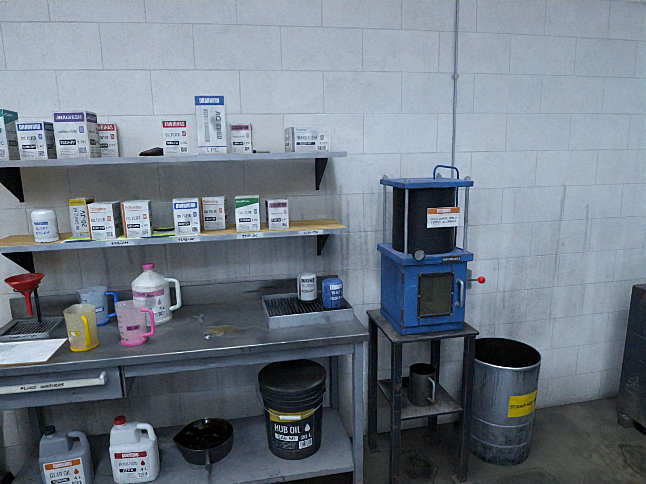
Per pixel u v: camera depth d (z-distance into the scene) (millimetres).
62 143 1781
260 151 2134
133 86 2027
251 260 2288
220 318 2048
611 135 2551
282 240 2299
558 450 2425
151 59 2019
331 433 2236
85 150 1797
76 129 1777
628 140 2580
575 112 2478
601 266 2713
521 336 2697
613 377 2904
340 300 2002
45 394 1666
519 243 2570
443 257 1941
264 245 2286
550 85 2418
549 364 2780
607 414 2738
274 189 2241
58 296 2110
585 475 2228
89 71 1980
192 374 2345
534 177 2507
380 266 2431
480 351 2559
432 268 1964
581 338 2789
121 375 1803
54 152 1832
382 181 2124
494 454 2312
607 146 2560
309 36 2131
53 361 1640
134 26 1980
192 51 2046
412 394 2175
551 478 2217
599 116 2512
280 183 2241
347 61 2188
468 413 2126
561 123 2475
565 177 2545
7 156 1734
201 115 1835
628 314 2827
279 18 2090
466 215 1953
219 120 1855
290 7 2090
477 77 2330
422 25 2223
